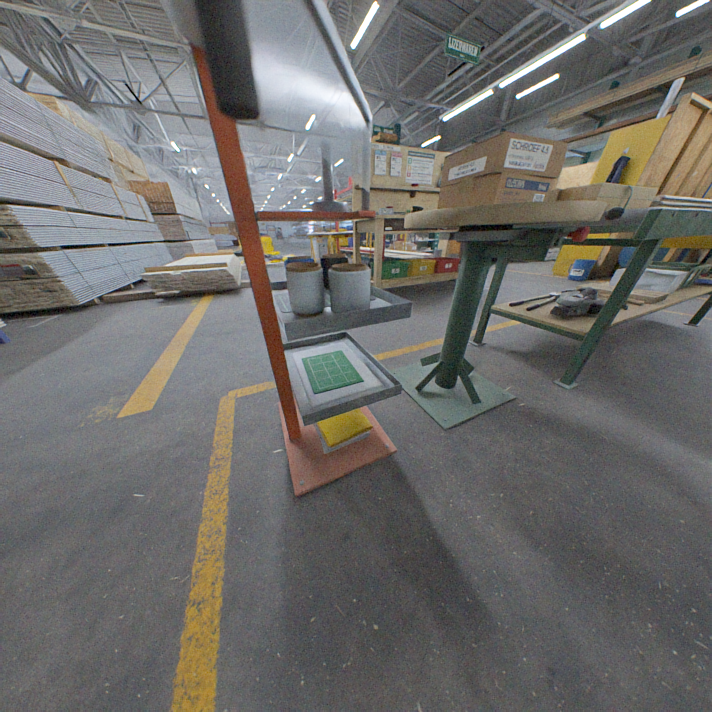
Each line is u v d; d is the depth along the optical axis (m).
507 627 0.451
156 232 5.260
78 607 0.489
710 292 1.693
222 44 0.133
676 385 1.120
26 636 0.455
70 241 2.595
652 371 1.233
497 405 1.007
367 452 0.805
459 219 0.595
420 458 0.791
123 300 2.883
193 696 0.390
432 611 0.472
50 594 0.508
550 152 0.634
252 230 0.496
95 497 0.697
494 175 0.607
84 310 2.565
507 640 0.436
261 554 0.563
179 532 0.609
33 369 1.405
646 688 0.388
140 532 0.611
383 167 2.461
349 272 0.461
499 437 0.864
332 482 0.722
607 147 3.005
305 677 0.405
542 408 0.998
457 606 0.477
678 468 0.737
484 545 0.569
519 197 0.659
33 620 0.474
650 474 0.722
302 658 0.423
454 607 0.476
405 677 0.403
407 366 1.314
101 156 3.778
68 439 0.903
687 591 0.489
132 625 0.464
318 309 0.534
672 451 0.793
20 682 0.407
